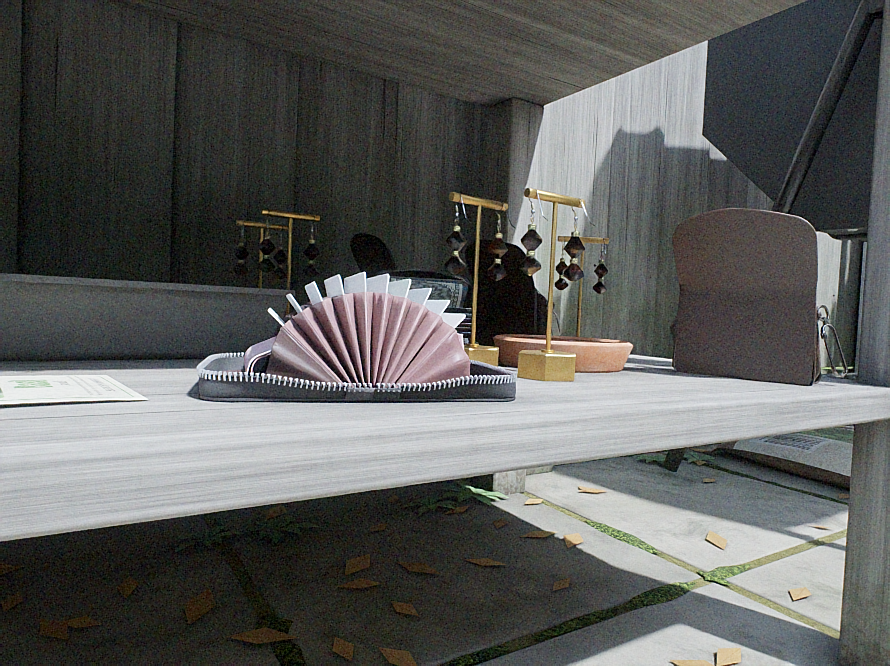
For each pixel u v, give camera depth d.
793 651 0.471
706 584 0.587
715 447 1.217
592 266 1.048
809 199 0.838
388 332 0.261
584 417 0.252
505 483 0.835
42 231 0.623
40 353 0.342
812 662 0.457
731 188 1.258
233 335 0.403
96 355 0.359
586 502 0.821
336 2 0.577
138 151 0.661
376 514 0.735
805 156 0.799
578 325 0.579
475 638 0.468
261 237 0.583
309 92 0.767
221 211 0.715
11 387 0.228
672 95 1.148
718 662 0.447
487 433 0.225
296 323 0.252
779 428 0.335
